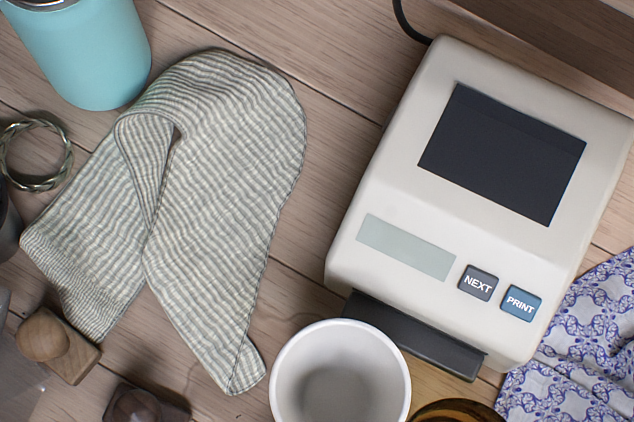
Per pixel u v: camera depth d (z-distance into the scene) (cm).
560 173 65.6
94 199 76.6
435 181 65.5
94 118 78.4
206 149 77.5
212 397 74.1
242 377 73.8
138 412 66.7
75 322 74.0
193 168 77.2
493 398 74.4
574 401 72.4
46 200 77.0
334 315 75.5
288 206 77.1
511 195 65.2
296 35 79.9
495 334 66.1
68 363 72.5
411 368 74.7
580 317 74.7
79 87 72.8
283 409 64.1
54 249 74.1
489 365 72.4
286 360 63.7
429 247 65.6
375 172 65.5
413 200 65.3
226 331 73.6
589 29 73.3
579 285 75.5
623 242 76.9
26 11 61.8
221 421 73.8
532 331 65.6
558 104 67.8
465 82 67.5
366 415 73.1
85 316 73.7
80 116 78.4
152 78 79.1
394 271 66.4
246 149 77.6
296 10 80.4
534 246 64.7
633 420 70.9
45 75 74.4
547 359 73.8
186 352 74.8
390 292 66.8
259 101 77.9
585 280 75.7
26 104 78.5
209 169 77.2
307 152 78.0
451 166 65.6
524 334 65.7
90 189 76.7
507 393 73.9
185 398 74.1
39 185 75.2
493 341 66.2
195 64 76.9
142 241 76.0
